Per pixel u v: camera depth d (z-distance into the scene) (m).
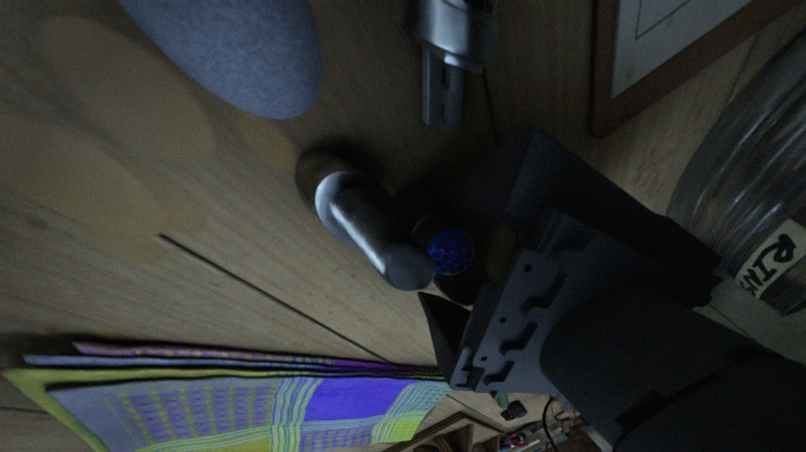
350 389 0.217
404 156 0.107
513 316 0.092
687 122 0.146
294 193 0.102
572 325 0.090
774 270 0.172
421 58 0.086
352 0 0.072
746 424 0.056
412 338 0.209
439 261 0.126
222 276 0.116
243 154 0.088
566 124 0.121
